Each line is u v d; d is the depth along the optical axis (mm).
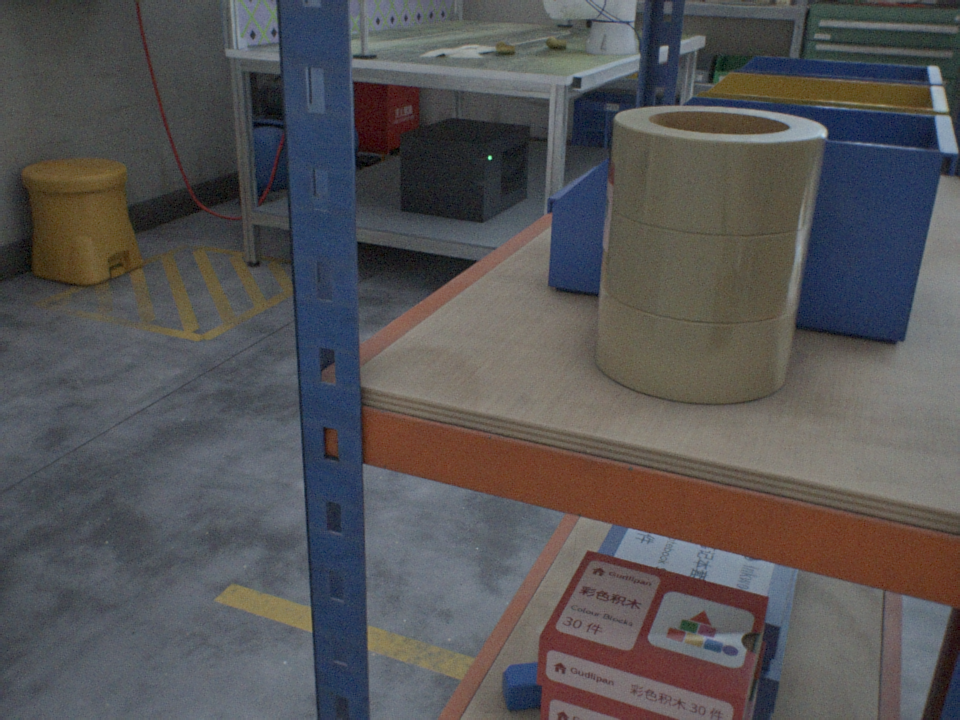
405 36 4032
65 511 2115
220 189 4579
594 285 673
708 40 5146
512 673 875
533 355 581
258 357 2921
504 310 651
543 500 512
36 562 1941
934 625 1829
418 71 3123
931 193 568
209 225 4250
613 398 528
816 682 917
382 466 547
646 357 524
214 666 1677
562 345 597
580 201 655
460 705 880
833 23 4438
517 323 630
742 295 498
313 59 466
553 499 509
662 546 859
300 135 484
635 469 484
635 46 3608
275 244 4010
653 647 645
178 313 3246
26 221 3551
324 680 627
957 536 432
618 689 642
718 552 852
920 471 462
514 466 512
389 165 4397
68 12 3561
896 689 913
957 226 886
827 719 873
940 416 518
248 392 2694
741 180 473
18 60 3394
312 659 1699
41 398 2626
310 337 529
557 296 680
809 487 452
